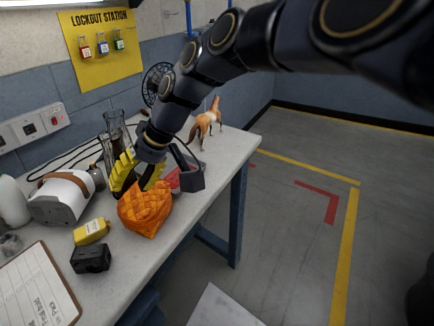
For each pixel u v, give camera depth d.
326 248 1.299
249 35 0.168
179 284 1.202
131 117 1.102
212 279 1.208
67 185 0.566
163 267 1.150
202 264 1.281
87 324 0.390
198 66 0.231
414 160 1.869
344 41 0.107
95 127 0.978
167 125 0.296
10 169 0.759
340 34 0.108
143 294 0.508
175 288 1.187
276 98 2.931
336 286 1.137
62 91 0.829
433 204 1.506
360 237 1.341
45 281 0.456
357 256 1.252
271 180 1.807
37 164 0.824
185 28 1.278
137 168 0.739
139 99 1.139
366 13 0.099
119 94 1.035
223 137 0.869
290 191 1.689
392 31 0.093
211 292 0.561
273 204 1.599
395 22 0.092
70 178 0.561
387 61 0.094
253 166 1.976
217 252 1.251
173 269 1.272
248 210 1.575
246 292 1.142
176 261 1.310
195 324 0.510
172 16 1.174
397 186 1.649
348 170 1.826
